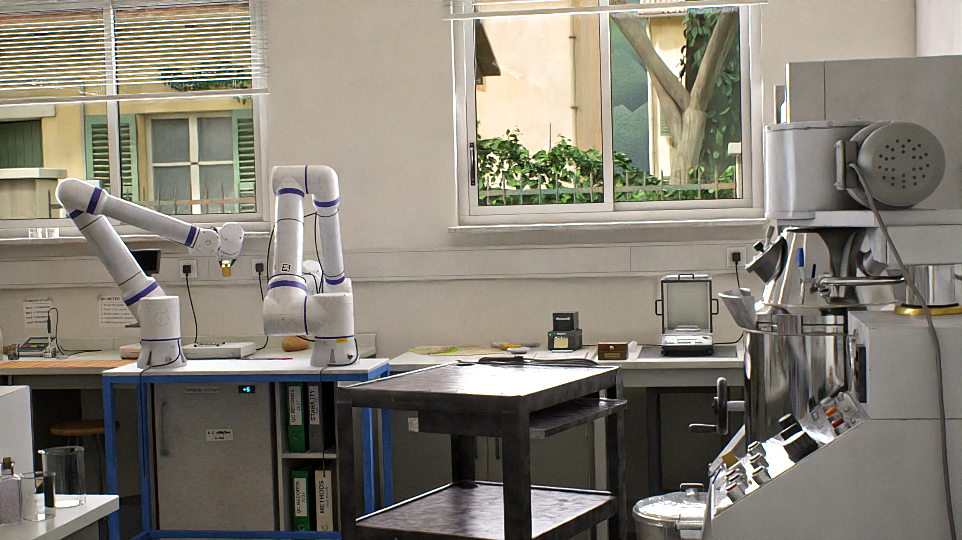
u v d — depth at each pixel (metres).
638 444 6.456
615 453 4.220
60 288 6.883
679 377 5.683
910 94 4.380
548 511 4.027
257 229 6.747
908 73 4.377
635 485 6.469
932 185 2.441
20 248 6.906
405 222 6.579
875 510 2.321
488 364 4.380
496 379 4.007
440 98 6.519
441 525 3.891
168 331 5.711
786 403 2.749
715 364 5.635
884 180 2.449
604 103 6.445
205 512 6.060
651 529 4.776
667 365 5.667
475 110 6.550
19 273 6.866
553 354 5.998
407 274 6.546
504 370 4.213
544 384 3.869
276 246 5.737
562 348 6.152
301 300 5.607
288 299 5.604
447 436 5.865
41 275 6.848
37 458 6.392
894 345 2.301
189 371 5.570
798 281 2.776
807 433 2.395
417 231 6.572
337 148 6.614
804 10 6.228
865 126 2.744
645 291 6.412
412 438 5.890
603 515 4.077
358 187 6.607
